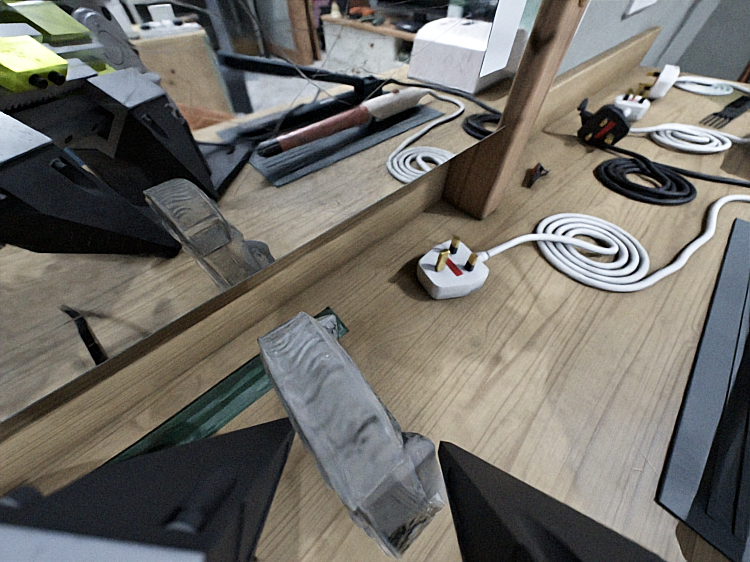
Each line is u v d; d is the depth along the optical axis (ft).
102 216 0.252
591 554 0.174
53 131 0.204
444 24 0.398
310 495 0.510
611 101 1.691
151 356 0.561
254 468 0.209
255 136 0.305
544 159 1.265
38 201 0.219
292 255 0.676
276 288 0.706
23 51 0.177
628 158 1.223
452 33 0.419
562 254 0.871
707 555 0.457
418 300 0.781
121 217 0.263
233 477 0.197
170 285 0.337
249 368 0.656
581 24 1.199
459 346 0.692
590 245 0.856
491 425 0.579
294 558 0.459
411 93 0.431
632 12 1.475
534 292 0.794
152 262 0.306
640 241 0.921
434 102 0.482
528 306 0.764
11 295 0.241
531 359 0.668
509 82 0.621
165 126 0.246
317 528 0.481
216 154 0.288
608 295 0.785
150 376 0.588
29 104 0.190
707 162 1.230
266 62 0.272
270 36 0.262
